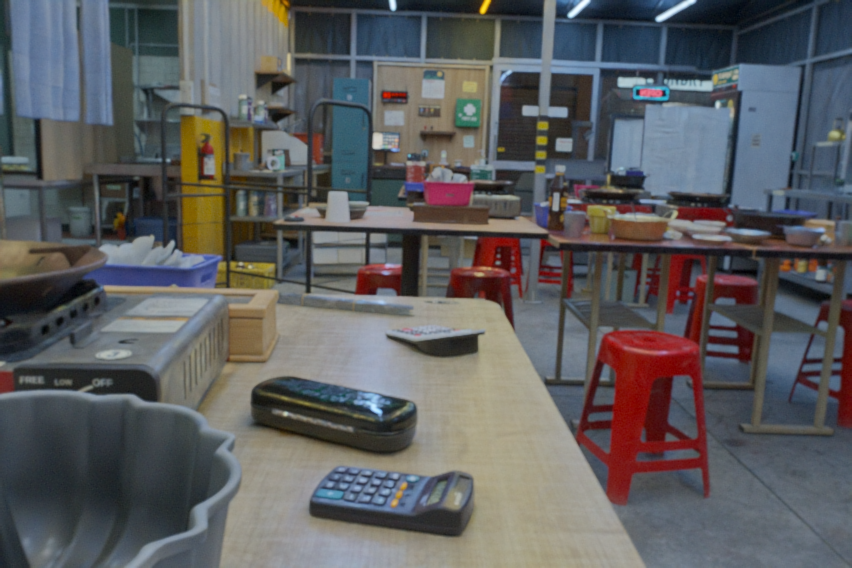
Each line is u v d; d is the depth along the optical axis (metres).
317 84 8.092
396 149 7.972
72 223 7.831
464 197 2.639
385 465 0.580
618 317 2.839
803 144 6.573
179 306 0.710
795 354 3.949
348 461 0.584
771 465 2.447
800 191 5.532
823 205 6.251
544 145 4.955
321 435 0.616
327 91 8.137
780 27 7.074
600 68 8.044
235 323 0.841
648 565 1.807
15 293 0.564
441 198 2.627
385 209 3.221
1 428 0.427
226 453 0.356
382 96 8.007
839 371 3.188
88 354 0.536
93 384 0.506
